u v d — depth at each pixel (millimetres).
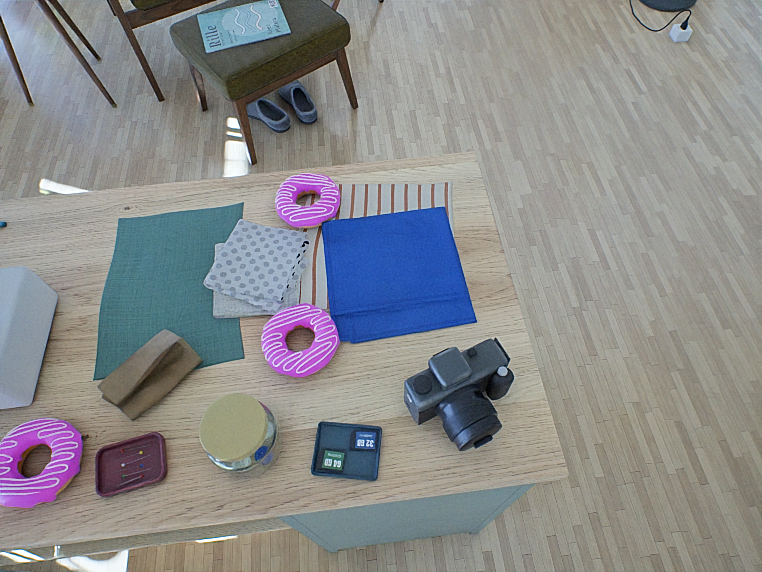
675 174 1831
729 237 1684
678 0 2347
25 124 2054
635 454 1337
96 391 683
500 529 1253
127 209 846
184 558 1238
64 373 698
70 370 700
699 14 2322
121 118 2058
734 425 1369
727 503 1271
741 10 2330
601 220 1733
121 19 1824
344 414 659
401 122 2005
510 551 1228
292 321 696
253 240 798
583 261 1650
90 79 2190
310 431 649
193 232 817
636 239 1689
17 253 805
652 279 1609
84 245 810
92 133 2017
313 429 650
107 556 1244
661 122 1969
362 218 811
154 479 610
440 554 1228
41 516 605
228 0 1825
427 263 770
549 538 1240
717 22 2288
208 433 572
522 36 2270
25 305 678
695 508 1267
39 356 695
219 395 676
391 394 671
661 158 1873
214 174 1887
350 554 1233
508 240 1700
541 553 1224
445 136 1959
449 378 581
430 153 1915
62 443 614
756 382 1428
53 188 1871
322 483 616
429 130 1978
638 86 2080
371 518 815
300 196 838
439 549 1234
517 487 723
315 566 1222
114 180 1884
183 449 641
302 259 778
